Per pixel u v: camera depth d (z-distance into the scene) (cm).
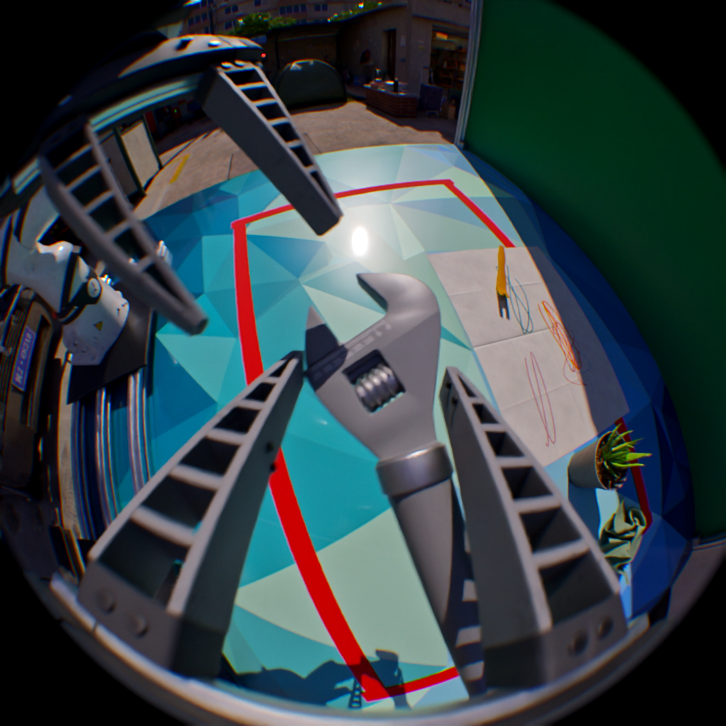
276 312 44.8
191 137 349.4
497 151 67.7
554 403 37.5
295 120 304.1
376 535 30.2
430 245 52.1
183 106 463.1
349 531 30.5
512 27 21.9
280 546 29.2
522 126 51.7
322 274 48.4
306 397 38.3
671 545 20.3
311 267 49.3
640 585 18.6
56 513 69.3
